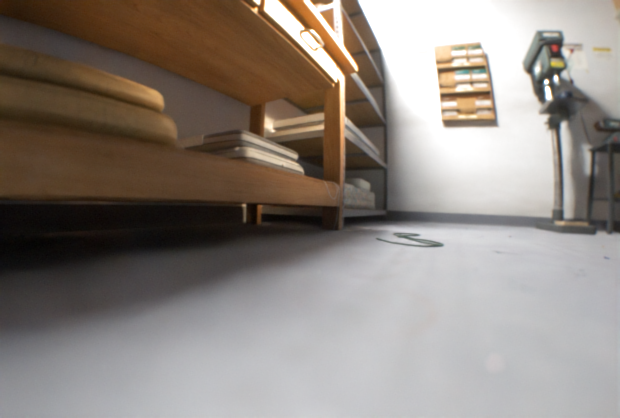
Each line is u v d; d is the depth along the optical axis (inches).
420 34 80.39
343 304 10.23
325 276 14.69
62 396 3.29
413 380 4.98
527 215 64.88
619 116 42.54
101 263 14.12
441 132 80.07
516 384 3.99
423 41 80.14
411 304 9.94
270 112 66.86
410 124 85.98
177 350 6.07
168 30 25.44
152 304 8.98
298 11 29.26
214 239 28.95
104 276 11.60
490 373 4.66
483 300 9.61
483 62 67.52
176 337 6.77
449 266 16.72
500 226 69.37
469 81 71.29
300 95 70.77
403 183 88.51
